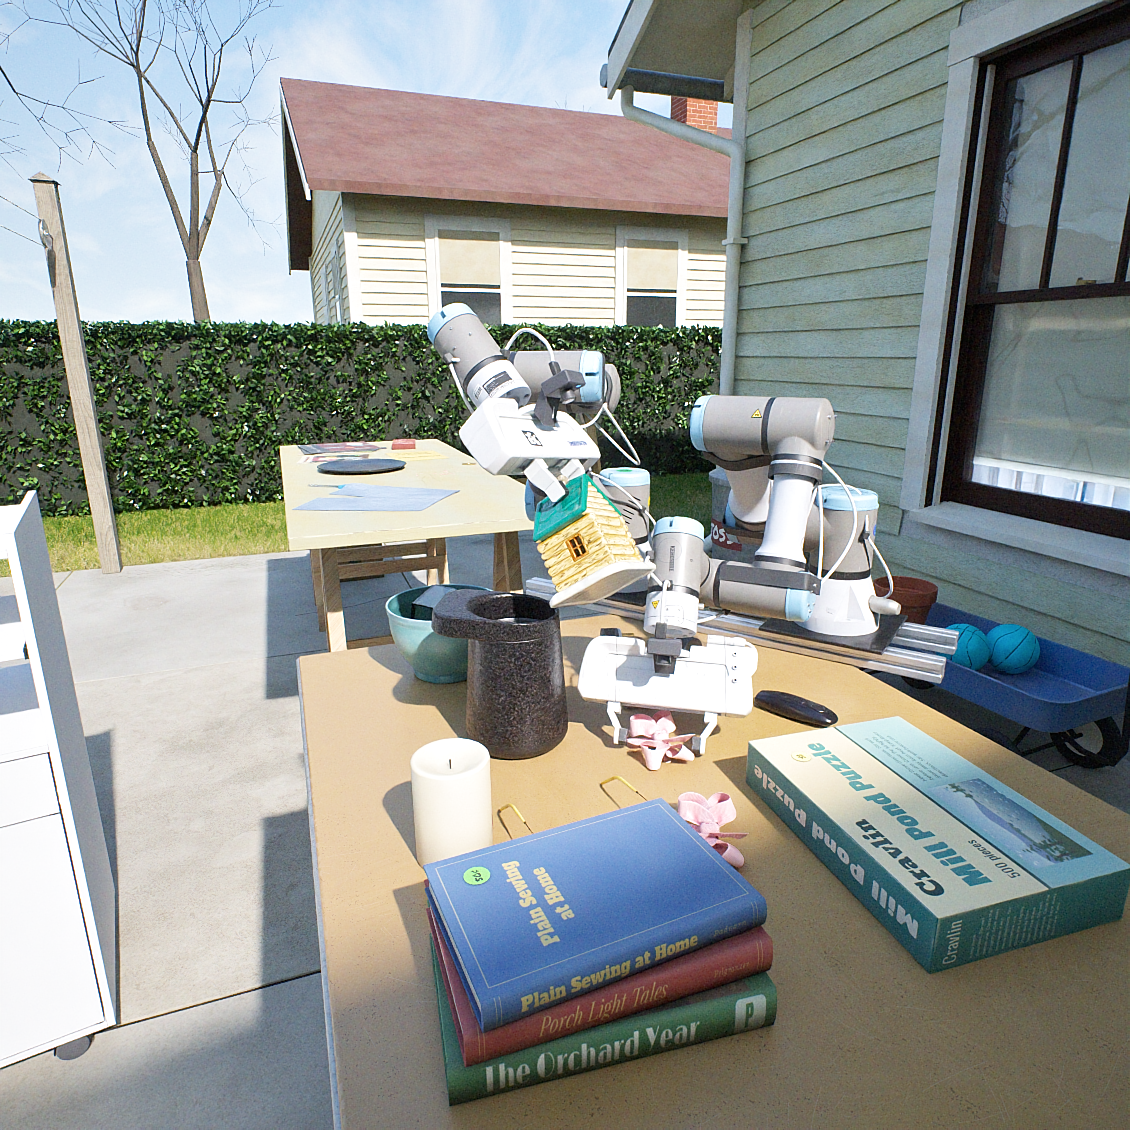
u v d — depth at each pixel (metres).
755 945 0.507
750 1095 0.468
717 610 1.343
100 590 3.917
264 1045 1.340
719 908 0.507
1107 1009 0.528
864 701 0.992
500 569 2.507
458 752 0.690
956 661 2.230
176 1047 1.337
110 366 5.540
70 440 5.566
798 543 0.933
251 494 6.117
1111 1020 0.519
